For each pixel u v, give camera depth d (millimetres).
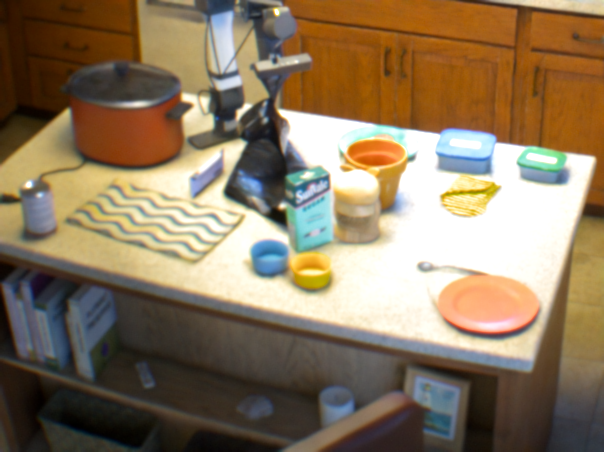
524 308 2242
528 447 2572
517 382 2168
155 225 2455
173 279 2273
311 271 2337
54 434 2656
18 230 2382
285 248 2369
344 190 2425
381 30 4148
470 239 2497
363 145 2641
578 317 3705
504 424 2212
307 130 2937
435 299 2278
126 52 4425
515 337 2169
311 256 2343
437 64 4130
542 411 2774
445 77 4142
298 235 2391
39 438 2758
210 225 2475
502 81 4094
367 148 2648
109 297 2583
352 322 2187
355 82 4232
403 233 2506
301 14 4183
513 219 2584
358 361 2492
